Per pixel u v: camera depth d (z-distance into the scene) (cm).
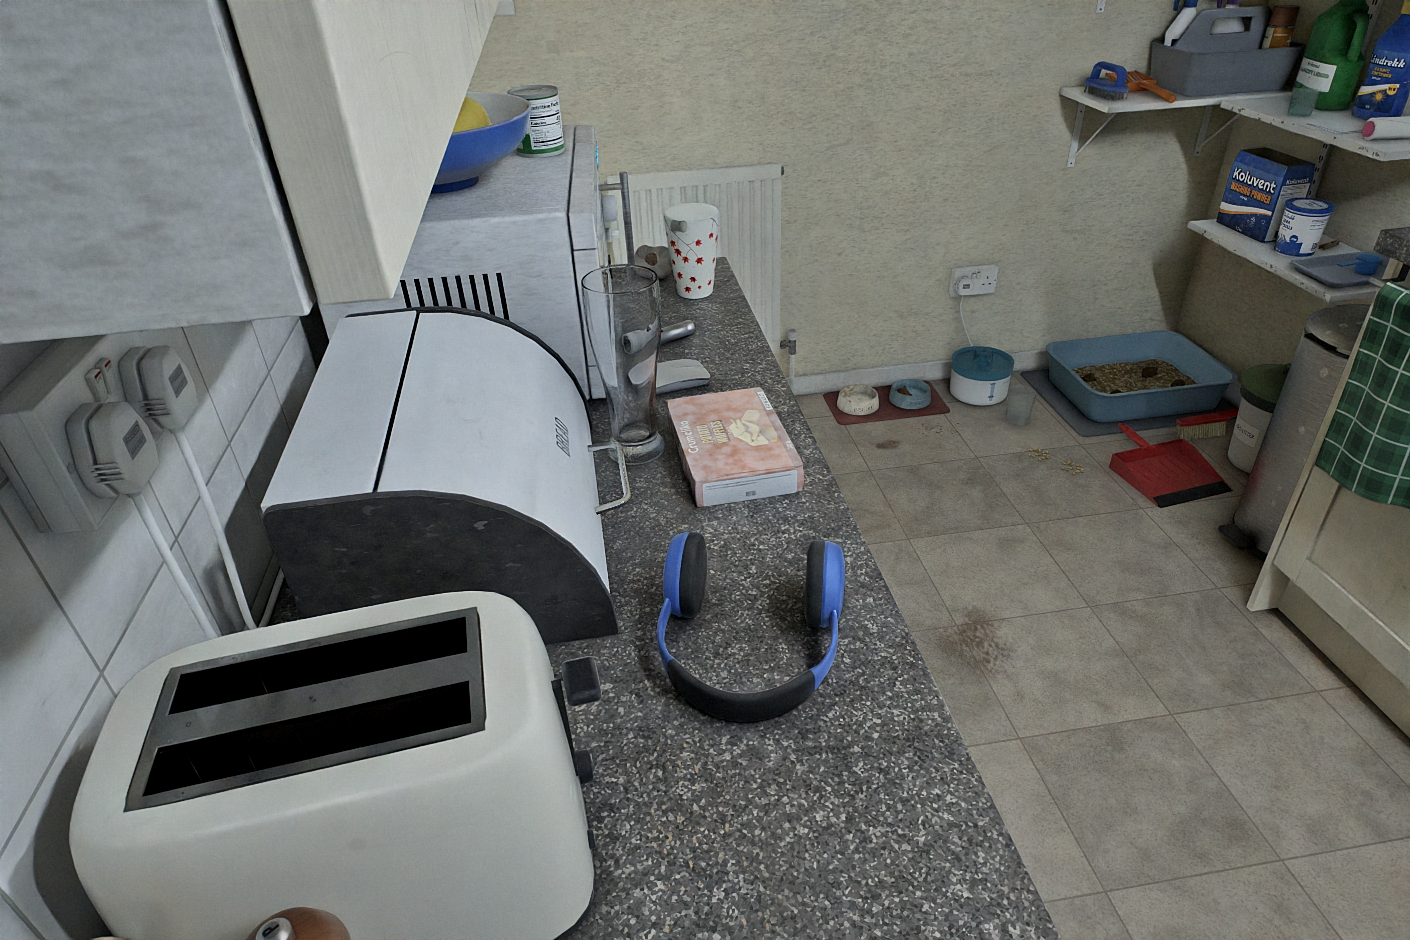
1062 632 204.0
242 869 45.2
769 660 77.6
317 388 84.0
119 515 64.5
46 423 52.0
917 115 256.1
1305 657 194.8
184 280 20.4
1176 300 304.9
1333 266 222.9
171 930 46.4
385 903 49.2
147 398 61.1
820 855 62.0
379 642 55.3
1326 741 176.3
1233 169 244.5
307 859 45.9
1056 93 258.8
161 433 65.2
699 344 130.4
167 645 69.0
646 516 95.8
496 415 83.8
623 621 82.3
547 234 102.1
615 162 250.4
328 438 76.2
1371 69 210.3
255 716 49.8
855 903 59.0
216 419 82.5
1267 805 165.1
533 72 234.3
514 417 85.4
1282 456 209.4
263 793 45.6
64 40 17.5
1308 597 197.7
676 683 73.0
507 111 115.8
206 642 55.0
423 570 73.0
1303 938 144.7
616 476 102.4
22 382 54.1
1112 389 291.4
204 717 49.8
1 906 48.5
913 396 287.5
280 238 20.2
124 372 60.4
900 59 246.8
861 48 243.6
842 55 243.9
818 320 287.9
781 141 254.3
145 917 45.6
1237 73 238.8
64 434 53.6
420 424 78.7
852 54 244.1
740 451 99.2
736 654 78.3
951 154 264.1
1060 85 257.7
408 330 94.2
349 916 49.0
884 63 246.7
